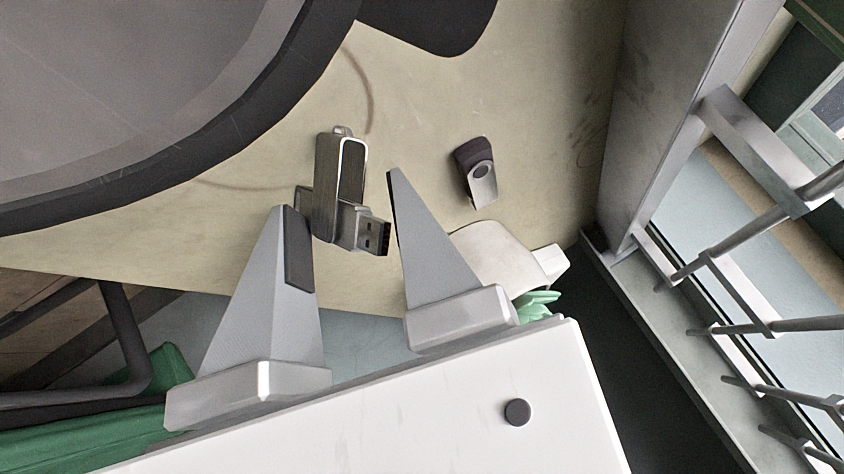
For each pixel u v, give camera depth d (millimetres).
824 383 352
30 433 382
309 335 115
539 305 241
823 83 285
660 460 626
